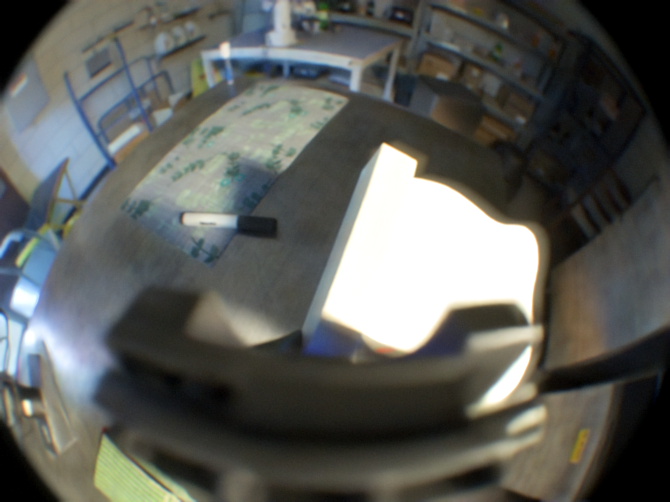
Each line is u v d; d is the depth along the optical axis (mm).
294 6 771
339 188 339
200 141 382
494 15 853
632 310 320
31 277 849
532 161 1616
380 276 135
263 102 446
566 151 1326
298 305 262
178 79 1799
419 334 151
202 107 449
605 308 531
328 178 346
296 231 303
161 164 355
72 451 104
